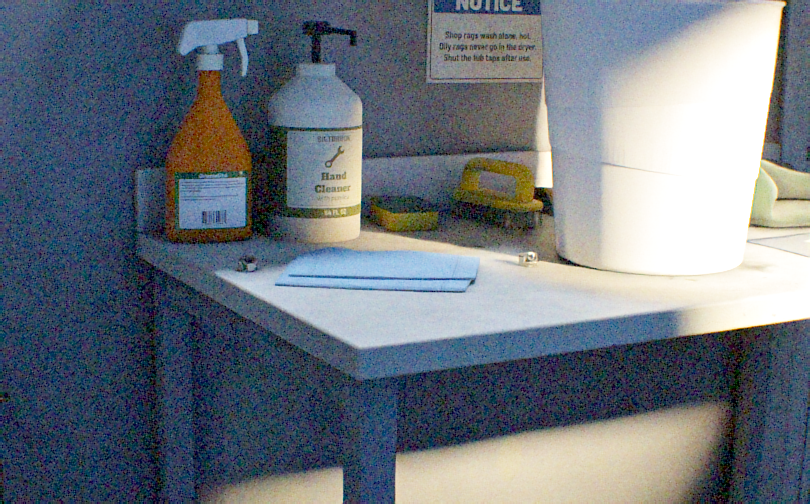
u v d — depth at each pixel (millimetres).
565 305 1328
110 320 1687
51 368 1658
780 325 2264
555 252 1606
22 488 1664
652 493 2205
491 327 1233
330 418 1872
